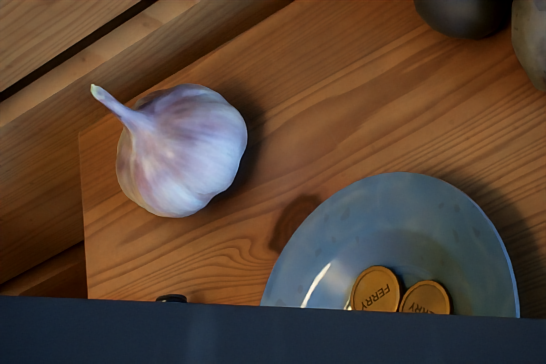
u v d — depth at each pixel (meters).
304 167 0.597
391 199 0.541
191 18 0.663
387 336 0.100
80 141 0.704
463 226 0.515
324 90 0.600
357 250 0.552
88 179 0.693
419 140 0.559
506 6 0.538
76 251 0.894
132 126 0.603
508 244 0.520
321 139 0.594
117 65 0.693
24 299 0.103
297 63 0.614
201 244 0.629
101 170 0.688
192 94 0.610
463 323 0.102
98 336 0.098
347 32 0.599
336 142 0.588
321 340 0.099
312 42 0.611
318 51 0.608
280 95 0.617
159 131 0.602
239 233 0.614
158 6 0.663
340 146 0.586
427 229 0.528
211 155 0.598
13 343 0.097
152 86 0.714
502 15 0.538
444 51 0.561
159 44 0.680
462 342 0.100
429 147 0.555
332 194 0.583
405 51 0.574
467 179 0.539
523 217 0.518
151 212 0.617
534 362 0.098
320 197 0.587
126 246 0.663
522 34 0.507
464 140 0.544
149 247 0.652
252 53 0.635
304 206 0.592
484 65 0.546
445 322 0.102
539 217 0.513
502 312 0.495
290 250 0.568
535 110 0.525
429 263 0.531
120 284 0.659
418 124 0.561
